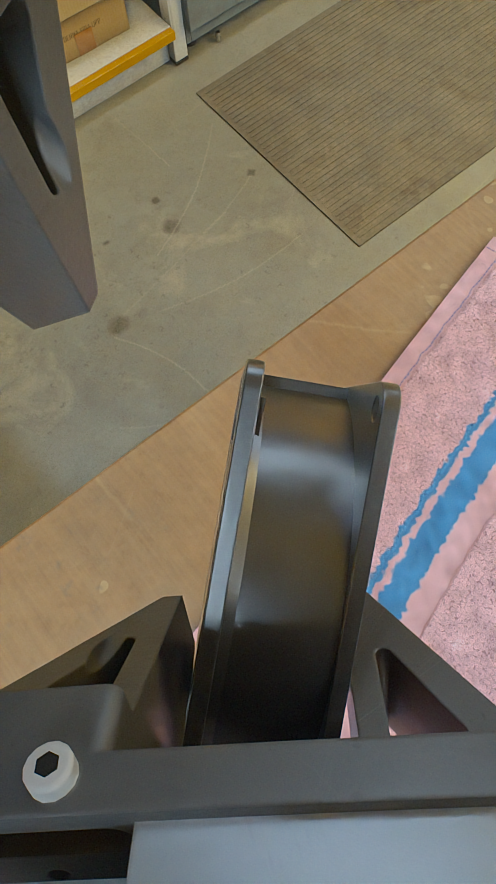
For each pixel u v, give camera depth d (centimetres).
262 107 162.6
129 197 154.9
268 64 167.4
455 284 39.3
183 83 166.9
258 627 10.2
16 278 9.8
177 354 139.6
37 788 7.1
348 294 39.4
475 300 38.4
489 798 6.8
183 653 12.5
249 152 158.3
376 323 38.6
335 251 147.3
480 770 6.9
